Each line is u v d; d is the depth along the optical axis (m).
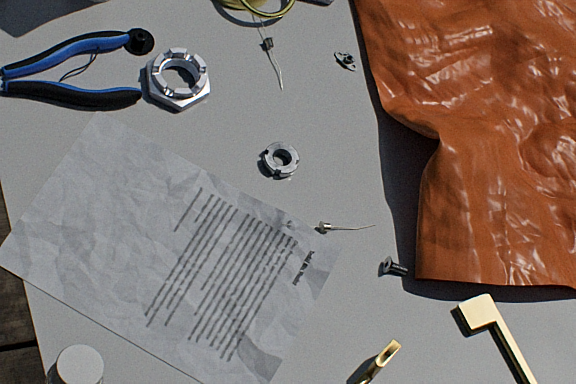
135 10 1.117
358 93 1.130
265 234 1.049
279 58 1.128
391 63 1.134
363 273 1.057
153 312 1.002
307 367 1.011
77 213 1.024
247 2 1.124
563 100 1.161
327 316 1.034
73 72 1.078
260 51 1.127
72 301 0.991
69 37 1.091
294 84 1.120
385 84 1.133
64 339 0.978
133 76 1.088
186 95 1.074
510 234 1.072
